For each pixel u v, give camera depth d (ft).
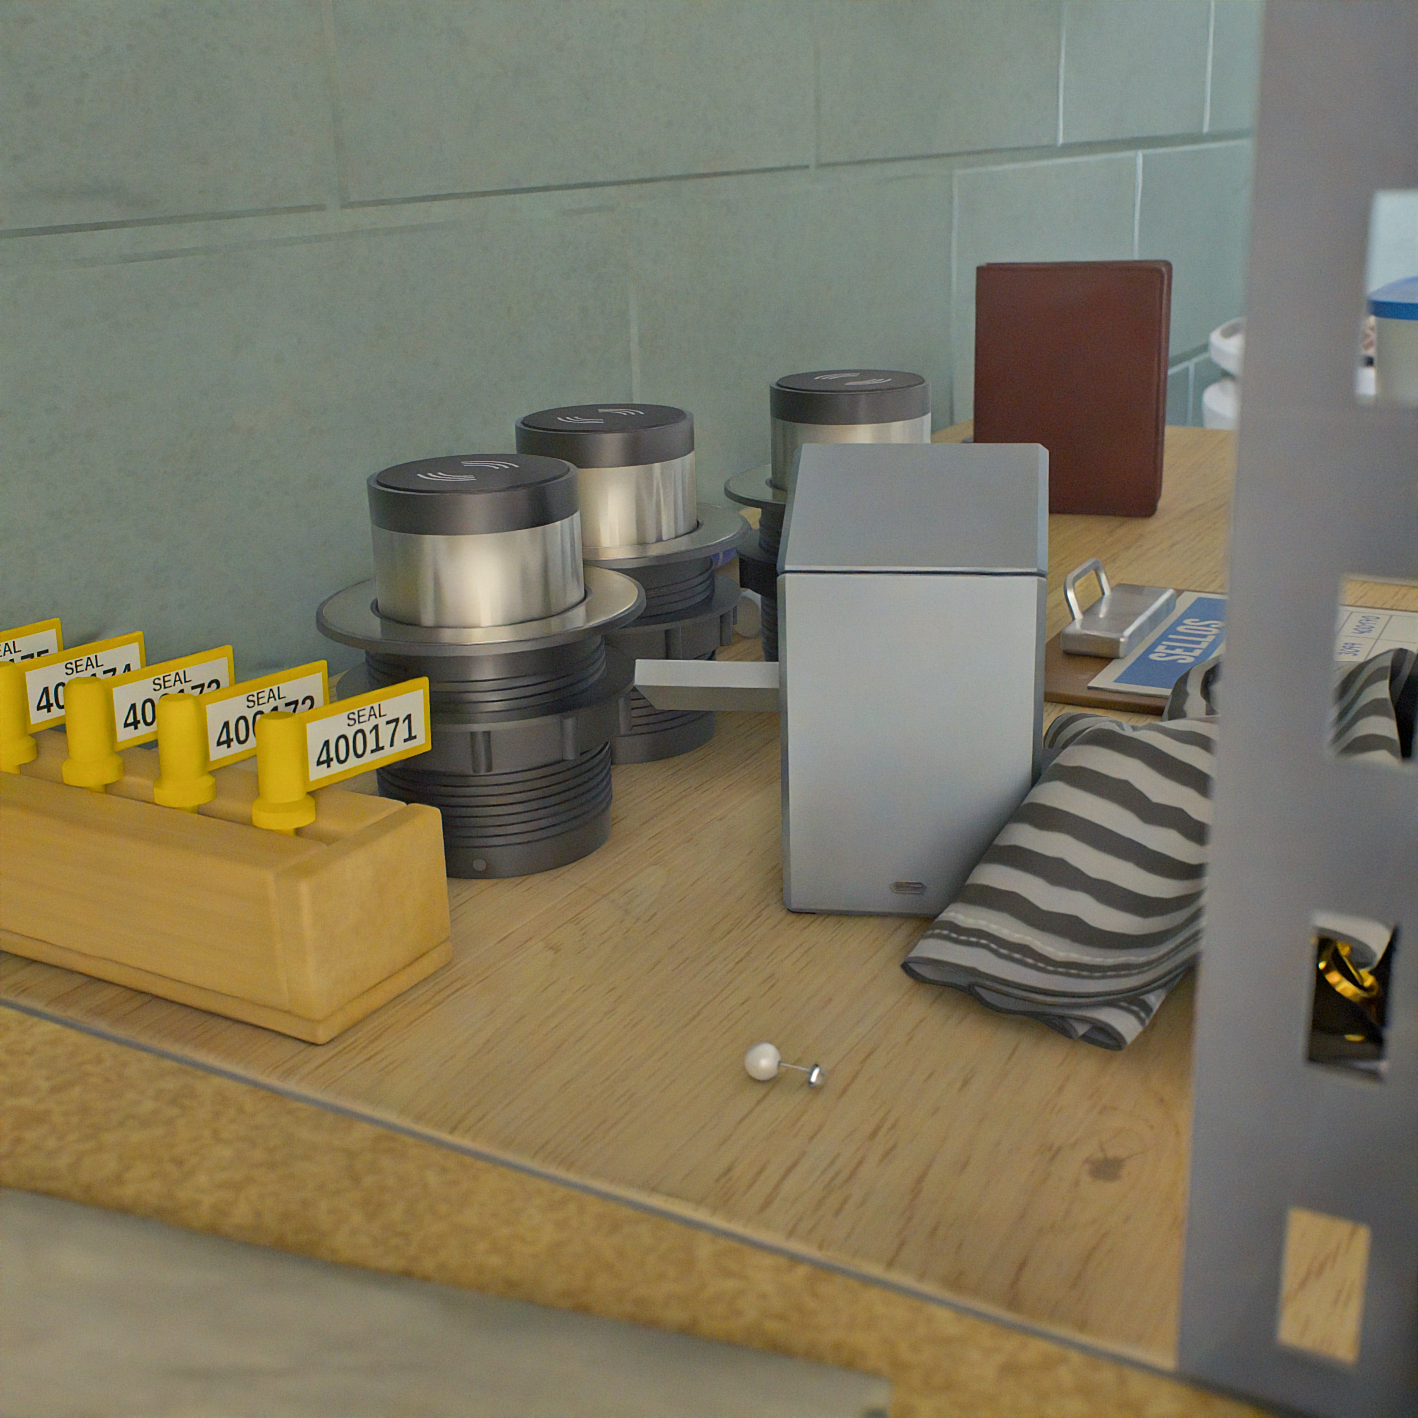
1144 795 1.394
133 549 2.025
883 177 3.602
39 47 1.829
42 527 1.912
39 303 1.870
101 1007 1.404
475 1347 0.697
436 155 2.388
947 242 3.906
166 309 2.020
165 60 1.972
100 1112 0.939
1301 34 0.559
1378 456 0.585
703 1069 1.285
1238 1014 0.668
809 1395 0.660
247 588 2.190
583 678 1.614
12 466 1.868
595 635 1.549
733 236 3.100
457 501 1.519
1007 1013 1.321
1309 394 0.590
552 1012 1.374
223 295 2.092
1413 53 0.545
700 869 1.627
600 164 2.721
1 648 1.668
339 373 2.281
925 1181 1.142
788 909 1.534
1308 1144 0.669
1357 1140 0.659
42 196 1.856
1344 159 0.564
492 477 1.574
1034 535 1.417
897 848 1.490
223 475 2.130
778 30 3.137
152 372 2.015
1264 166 0.576
